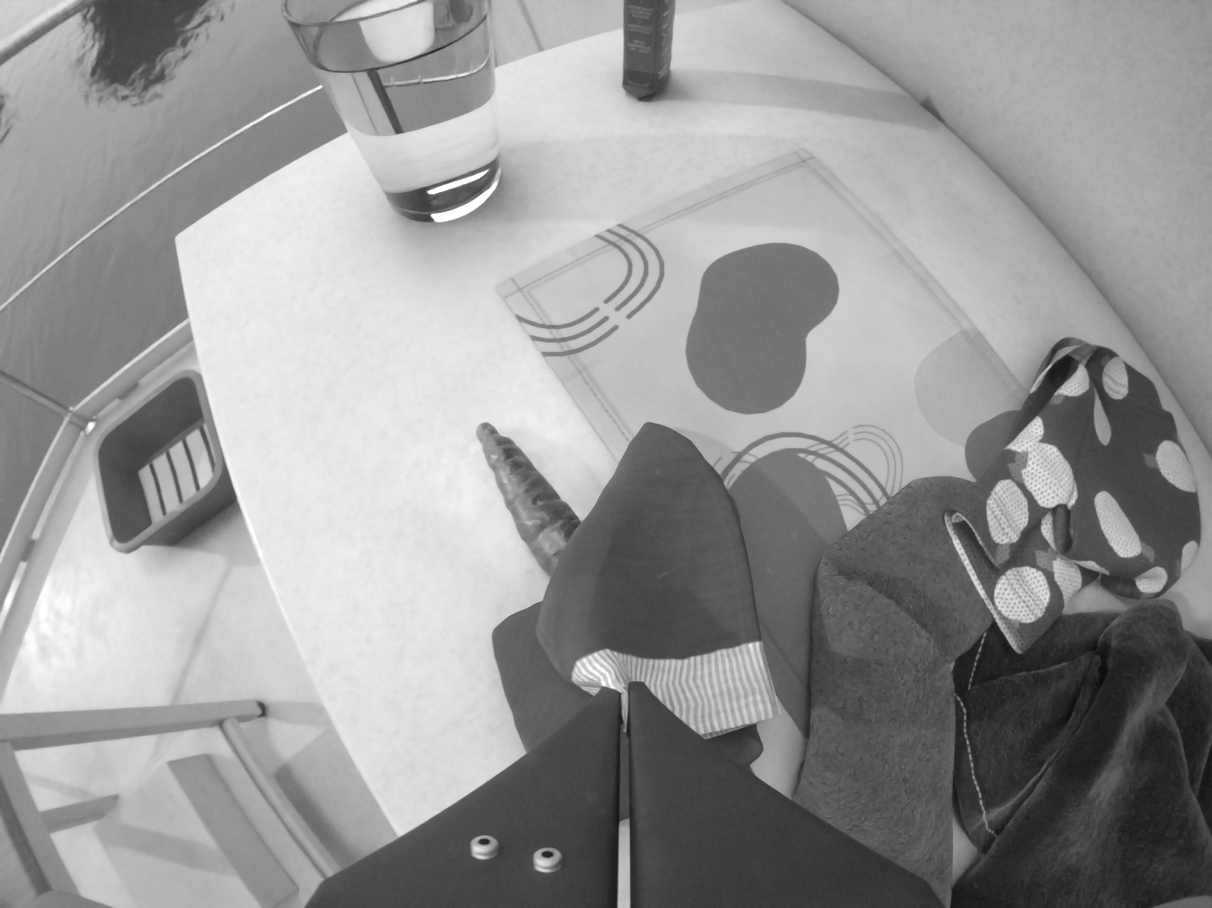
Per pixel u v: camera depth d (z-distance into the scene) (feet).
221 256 0.841
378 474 0.721
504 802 0.258
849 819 0.526
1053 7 0.610
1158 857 0.453
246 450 0.730
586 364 0.761
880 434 0.735
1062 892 0.464
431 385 0.759
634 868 0.212
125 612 2.942
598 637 0.487
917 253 0.844
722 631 0.560
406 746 0.618
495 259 0.823
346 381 0.761
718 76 0.979
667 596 0.577
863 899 0.165
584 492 0.715
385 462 0.726
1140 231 0.711
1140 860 0.464
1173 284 0.697
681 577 0.595
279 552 0.687
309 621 0.661
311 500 0.709
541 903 0.178
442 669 0.648
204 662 2.876
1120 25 0.534
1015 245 0.866
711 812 0.246
